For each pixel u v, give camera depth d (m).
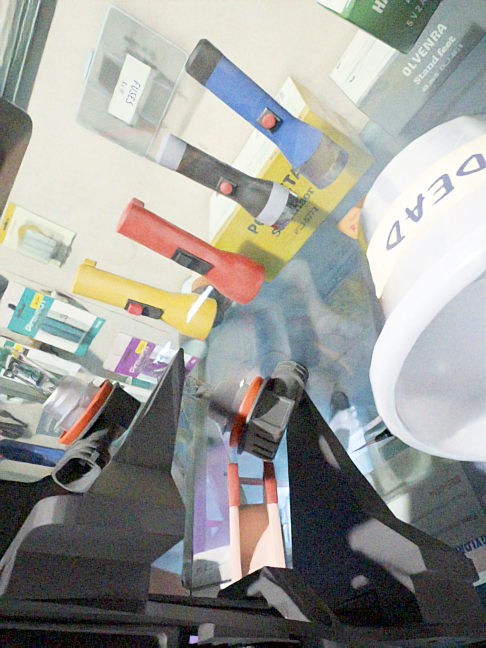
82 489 0.150
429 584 0.119
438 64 0.416
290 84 0.527
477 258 0.065
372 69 0.442
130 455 0.106
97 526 0.077
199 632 0.092
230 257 0.413
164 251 0.390
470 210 0.077
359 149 0.463
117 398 0.164
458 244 0.069
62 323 0.485
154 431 0.117
